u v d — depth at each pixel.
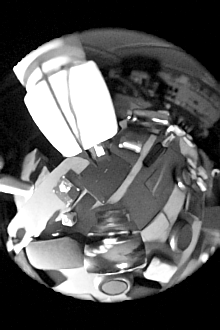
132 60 0.856
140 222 0.142
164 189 0.187
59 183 0.184
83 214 0.153
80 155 0.123
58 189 0.174
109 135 0.092
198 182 0.174
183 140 0.353
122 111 1.622
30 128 2.485
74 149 0.086
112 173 0.198
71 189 0.178
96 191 0.171
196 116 1.351
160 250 0.083
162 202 0.166
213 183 0.149
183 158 0.263
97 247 0.058
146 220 0.143
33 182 0.274
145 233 0.121
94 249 0.055
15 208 0.452
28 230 0.086
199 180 0.173
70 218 0.120
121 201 0.175
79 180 0.184
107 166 0.209
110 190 0.173
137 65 1.153
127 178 0.210
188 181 0.159
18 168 1.046
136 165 0.234
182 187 0.160
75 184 0.195
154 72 1.218
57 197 0.169
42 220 0.122
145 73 1.486
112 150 0.266
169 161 0.248
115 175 0.195
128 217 0.151
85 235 0.122
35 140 1.721
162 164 0.238
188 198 0.146
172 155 0.268
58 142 0.068
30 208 0.131
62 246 0.074
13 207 0.424
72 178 0.204
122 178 0.190
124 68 1.674
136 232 0.077
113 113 0.069
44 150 1.416
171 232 0.101
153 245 0.098
